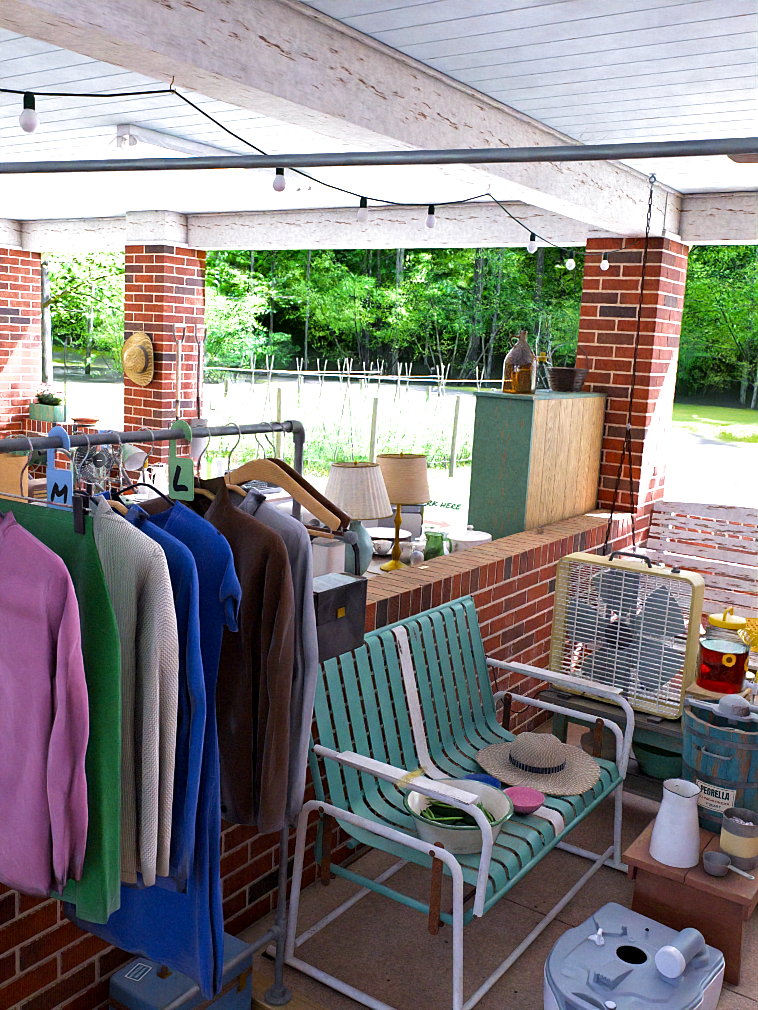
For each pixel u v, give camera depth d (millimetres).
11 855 1623
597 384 5163
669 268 5003
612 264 5045
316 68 2541
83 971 2283
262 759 1977
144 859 1690
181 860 1749
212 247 6928
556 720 3575
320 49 2544
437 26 2570
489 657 3680
